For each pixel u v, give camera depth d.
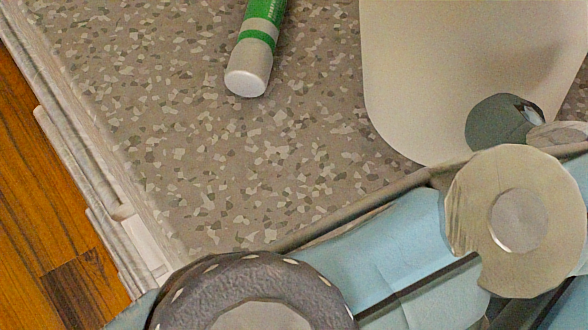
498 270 0.094
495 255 0.094
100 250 1.241
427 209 0.096
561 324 0.109
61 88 0.293
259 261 0.086
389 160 0.241
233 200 0.234
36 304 1.195
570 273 0.102
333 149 0.243
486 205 0.095
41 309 1.190
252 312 0.084
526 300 0.112
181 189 0.237
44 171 1.325
